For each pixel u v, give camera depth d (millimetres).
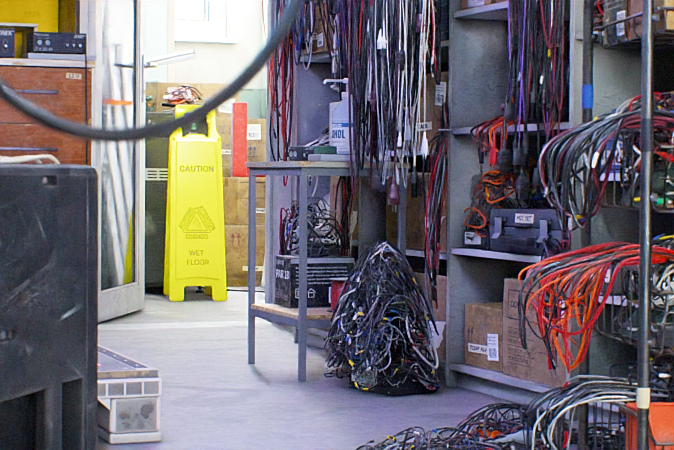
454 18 4691
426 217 4677
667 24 2430
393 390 4511
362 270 4581
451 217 4706
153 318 6856
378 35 4579
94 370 1846
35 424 1766
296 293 5087
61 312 1774
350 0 4756
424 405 4332
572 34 4053
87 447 1830
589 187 2582
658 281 2614
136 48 7107
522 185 3974
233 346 5774
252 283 5230
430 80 4828
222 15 9628
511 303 4411
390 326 4486
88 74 5864
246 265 8801
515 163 3964
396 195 4476
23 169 1704
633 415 2585
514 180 4782
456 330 4723
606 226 4100
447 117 4694
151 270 8194
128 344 5809
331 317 4861
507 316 4434
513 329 4401
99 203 6504
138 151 7127
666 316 2425
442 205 4687
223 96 574
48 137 5815
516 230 4351
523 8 3973
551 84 4070
